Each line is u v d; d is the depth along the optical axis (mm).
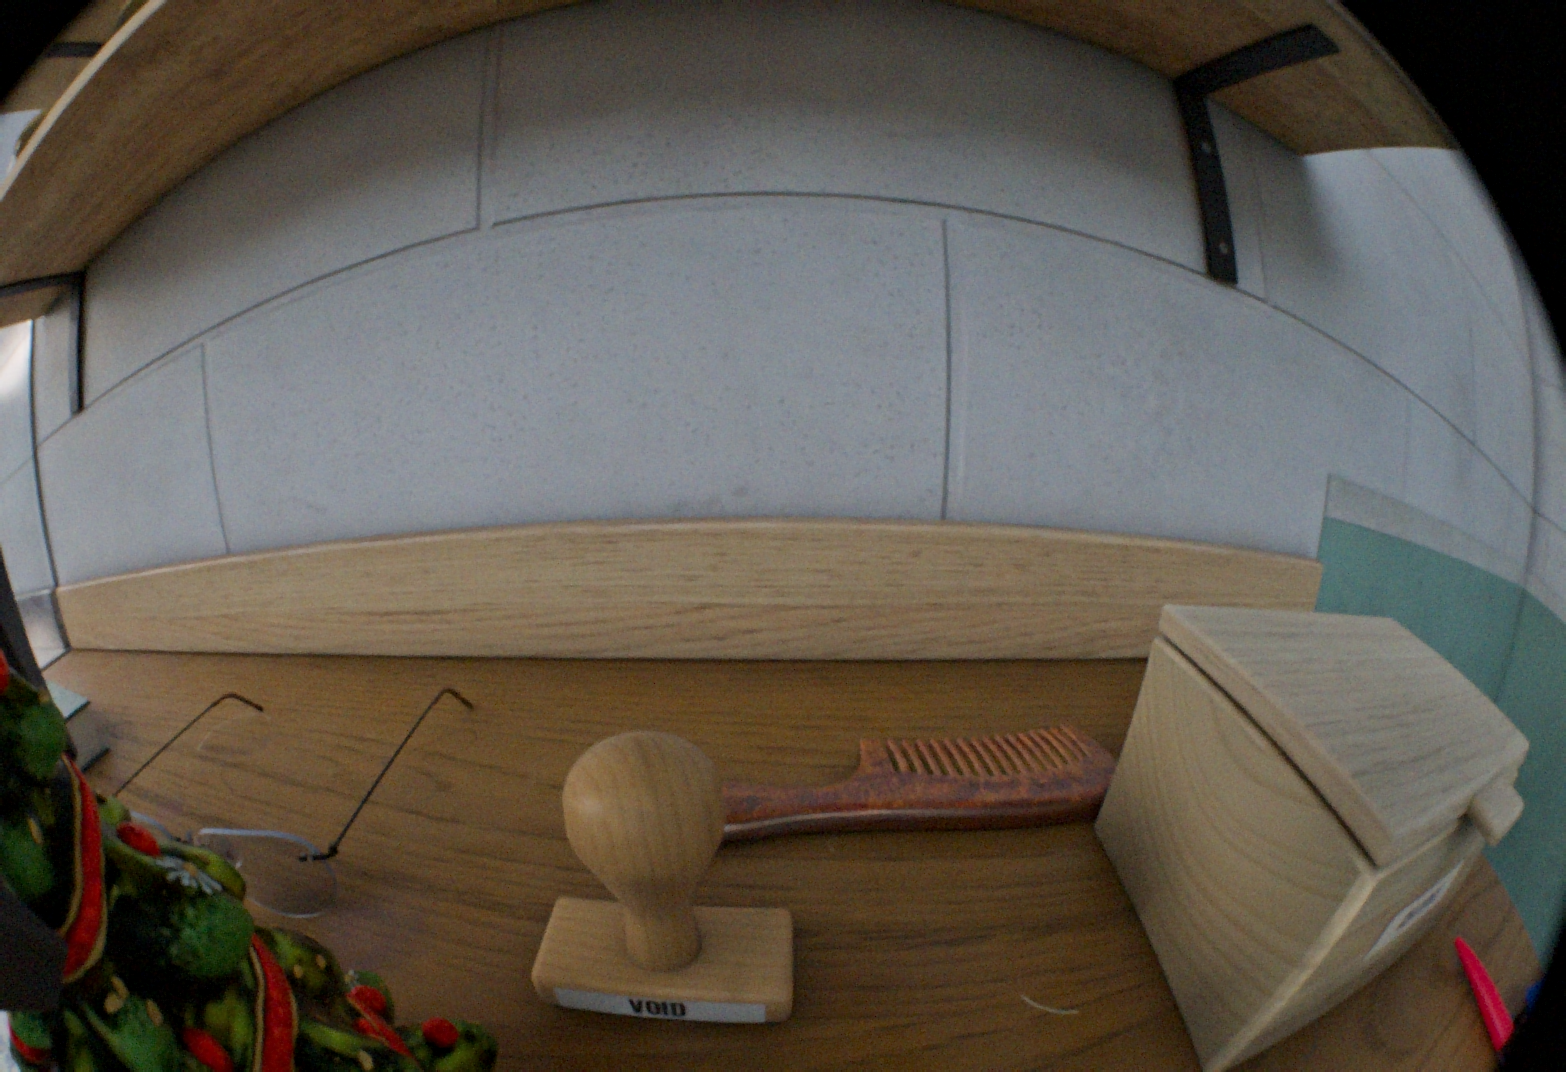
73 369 250
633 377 271
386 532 312
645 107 208
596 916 145
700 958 132
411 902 164
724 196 229
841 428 274
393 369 272
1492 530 188
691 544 285
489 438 287
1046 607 283
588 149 219
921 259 234
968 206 218
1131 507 273
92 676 308
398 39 161
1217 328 219
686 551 287
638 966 130
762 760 234
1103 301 228
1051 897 157
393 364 270
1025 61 169
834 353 259
